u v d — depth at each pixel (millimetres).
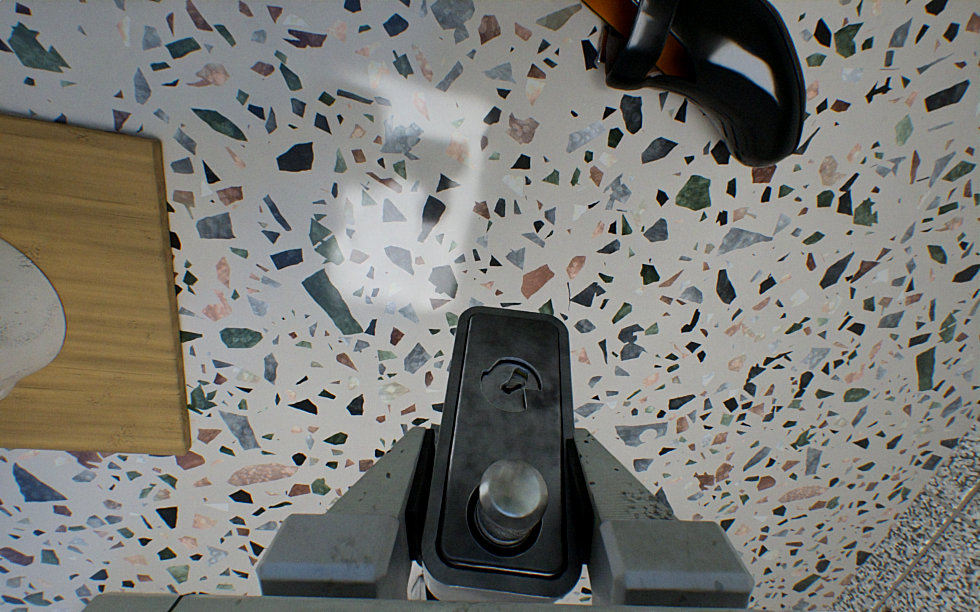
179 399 396
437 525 83
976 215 445
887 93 380
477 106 340
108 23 289
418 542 81
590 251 404
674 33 281
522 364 111
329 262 376
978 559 662
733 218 410
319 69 316
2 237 320
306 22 303
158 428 404
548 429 97
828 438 557
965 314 500
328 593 61
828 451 568
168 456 436
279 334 397
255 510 480
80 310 350
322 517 69
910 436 577
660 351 463
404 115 336
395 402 445
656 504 75
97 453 423
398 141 343
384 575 61
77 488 437
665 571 59
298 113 326
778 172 397
